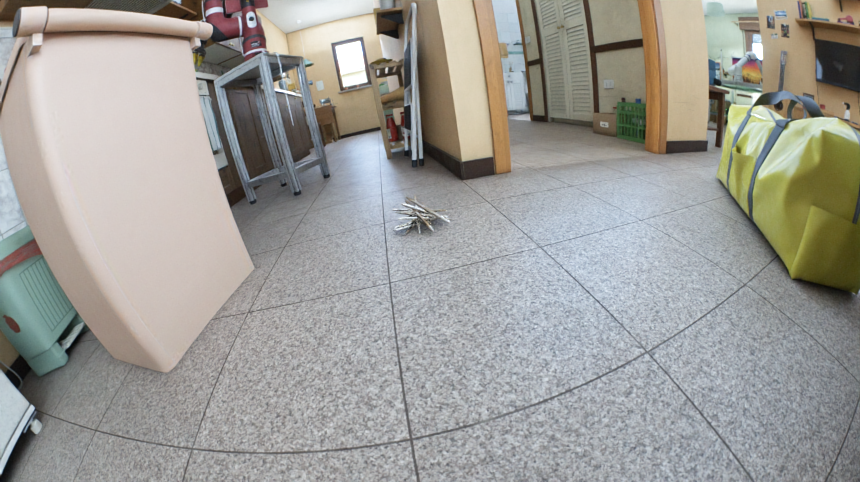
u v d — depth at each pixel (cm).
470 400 28.9
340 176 157.6
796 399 12.0
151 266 35.0
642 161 106.2
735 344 23.3
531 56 270.4
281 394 31.8
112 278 26.3
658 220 56.8
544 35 232.4
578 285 42.9
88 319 30.1
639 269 42.8
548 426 24.0
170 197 40.2
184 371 35.3
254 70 116.4
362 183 129.7
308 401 30.7
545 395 27.4
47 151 13.2
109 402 26.0
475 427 25.7
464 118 96.5
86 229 21.6
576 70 212.2
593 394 25.8
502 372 31.5
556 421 24.3
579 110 231.8
